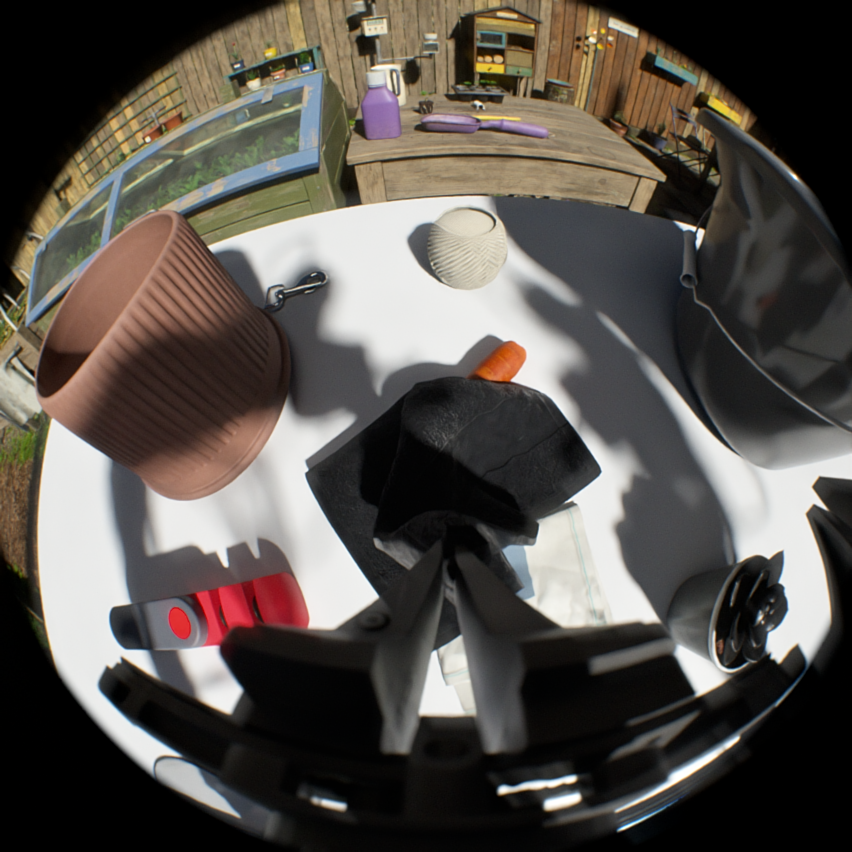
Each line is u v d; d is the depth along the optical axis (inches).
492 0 39.76
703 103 59.12
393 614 2.76
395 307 12.42
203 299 6.35
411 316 12.24
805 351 4.32
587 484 9.64
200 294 6.22
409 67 72.61
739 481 9.39
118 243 6.07
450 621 8.13
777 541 8.21
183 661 7.65
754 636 4.36
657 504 9.41
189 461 7.68
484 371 10.15
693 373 9.93
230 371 7.74
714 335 8.10
